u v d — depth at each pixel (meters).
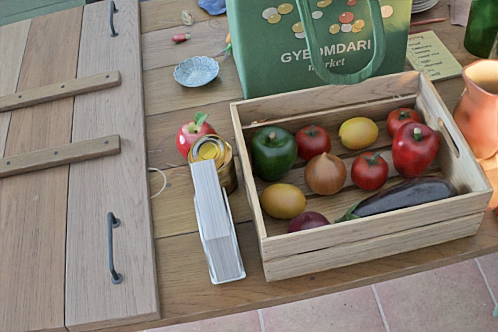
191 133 0.980
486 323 1.495
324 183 0.892
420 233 0.810
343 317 1.574
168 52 1.251
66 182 0.979
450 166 0.891
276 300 0.825
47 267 0.861
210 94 1.138
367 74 0.932
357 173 0.902
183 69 1.184
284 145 0.901
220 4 1.327
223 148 0.906
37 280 0.846
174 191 0.978
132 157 1.002
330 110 0.990
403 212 0.756
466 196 0.759
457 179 0.871
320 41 1.029
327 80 0.926
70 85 1.140
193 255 0.886
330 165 0.893
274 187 0.887
